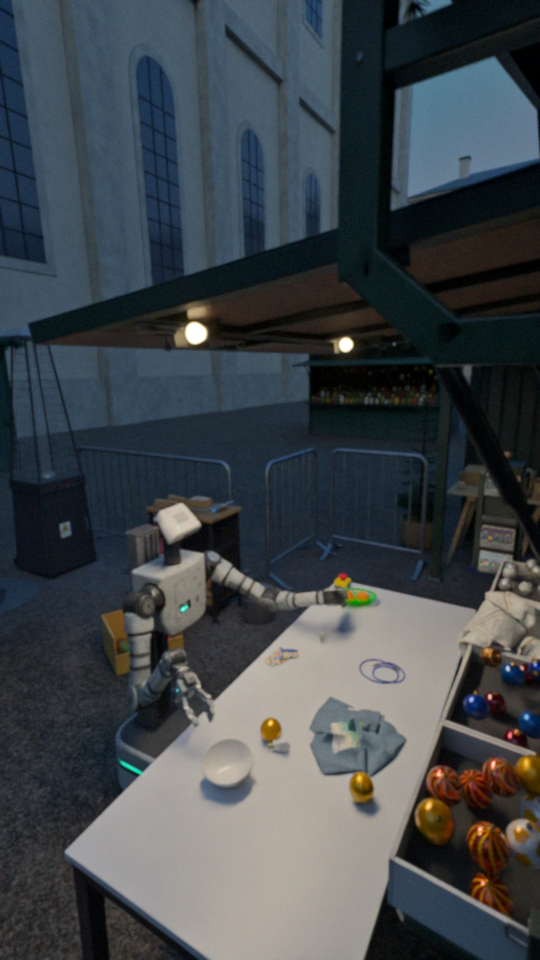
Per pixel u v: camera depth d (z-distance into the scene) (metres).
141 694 1.746
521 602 1.659
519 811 0.987
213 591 3.564
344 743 1.510
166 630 1.966
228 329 1.366
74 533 4.618
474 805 1.014
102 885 1.146
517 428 4.805
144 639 1.823
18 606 3.948
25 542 4.556
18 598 4.086
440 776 0.972
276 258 0.761
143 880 1.136
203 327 1.231
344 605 2.188
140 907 1.083
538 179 0.568
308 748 1.503
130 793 1.362
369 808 1.302
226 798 1.338
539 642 1.503
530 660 1.436
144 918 1.100
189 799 1.338
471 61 0.503
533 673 1.346
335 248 0.709
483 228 0.629
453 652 1.988
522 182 0.577
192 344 1.240
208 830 1.250
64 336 1.071
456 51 0.486
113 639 2.978
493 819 1.013
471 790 1.016
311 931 1.031
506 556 2.425
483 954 0.811
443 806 0.906
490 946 0.801
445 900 0.829
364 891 1.104
